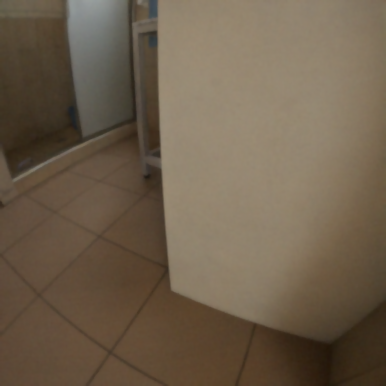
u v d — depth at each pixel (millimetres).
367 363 287
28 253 710
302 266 372
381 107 192
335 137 240
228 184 352
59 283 622
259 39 218
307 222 322
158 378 419
